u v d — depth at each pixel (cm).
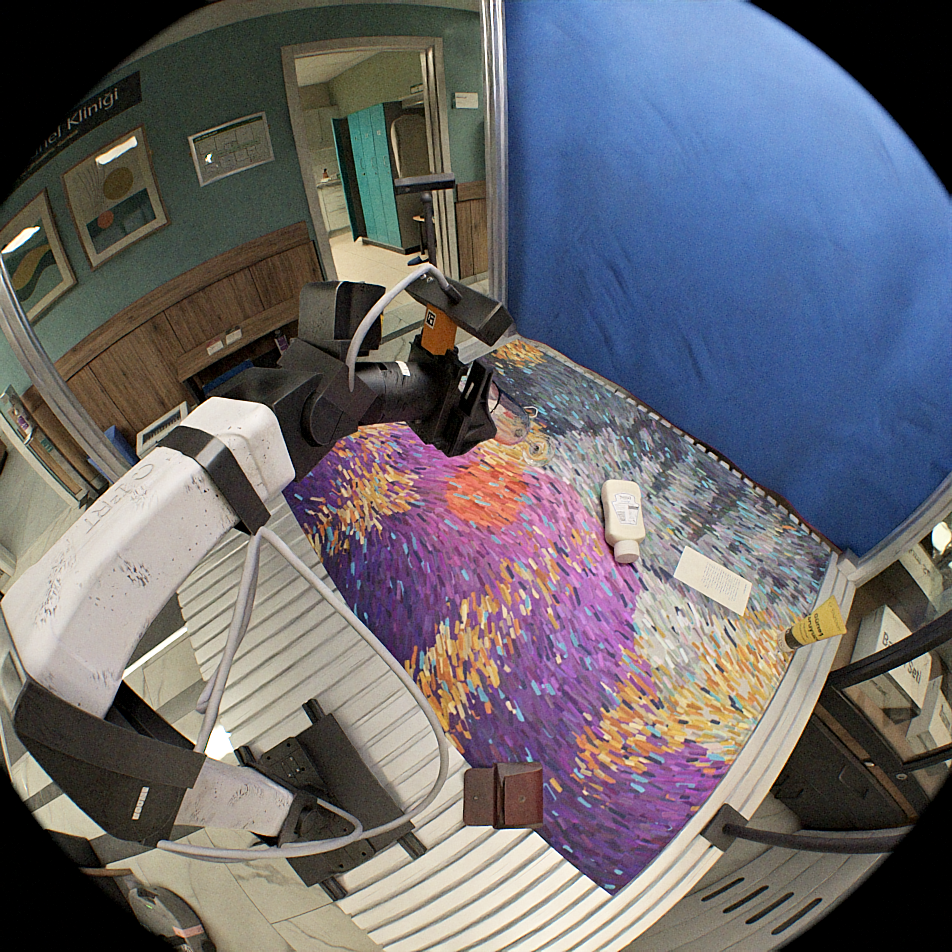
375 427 80.1
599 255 67.7
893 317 28.5
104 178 75.7
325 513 66.3
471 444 39.3
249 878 62.2
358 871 30.2
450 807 37.0
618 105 41.0
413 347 34.5
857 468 45.1
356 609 54.8
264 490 19.1
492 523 63.9
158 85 56.4
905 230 18.2
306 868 28.1
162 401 185.3
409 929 24.4
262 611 54.3
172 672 109.1
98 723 7.3
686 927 39.0
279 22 67.1
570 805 36.3
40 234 62.3
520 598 55.3
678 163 42.7
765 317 48.3
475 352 97.3
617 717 43.3
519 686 47.1
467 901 28.5
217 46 59.1
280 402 18.3
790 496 62.3
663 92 33.8
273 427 18.3
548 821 35.1
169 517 13.4
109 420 161.5
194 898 47.3
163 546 13.2
